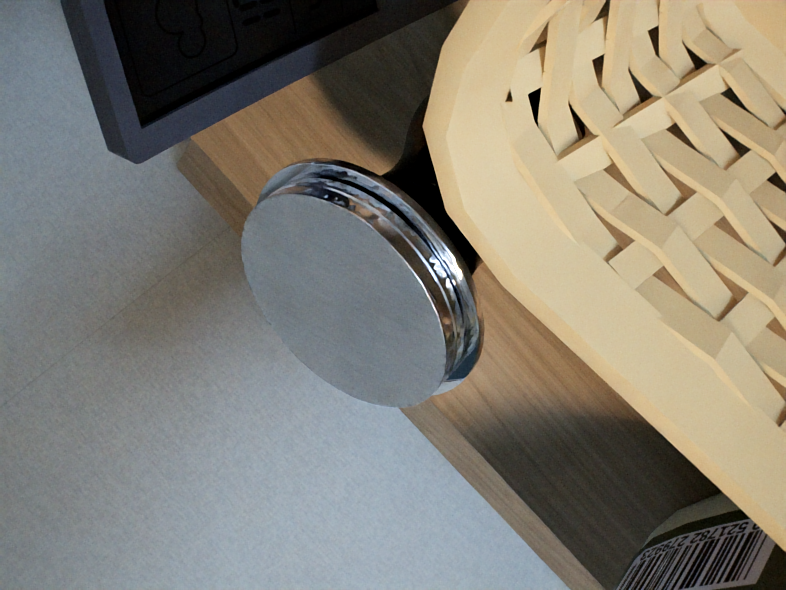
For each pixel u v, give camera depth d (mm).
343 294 218
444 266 205
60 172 937
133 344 906
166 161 999
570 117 189
